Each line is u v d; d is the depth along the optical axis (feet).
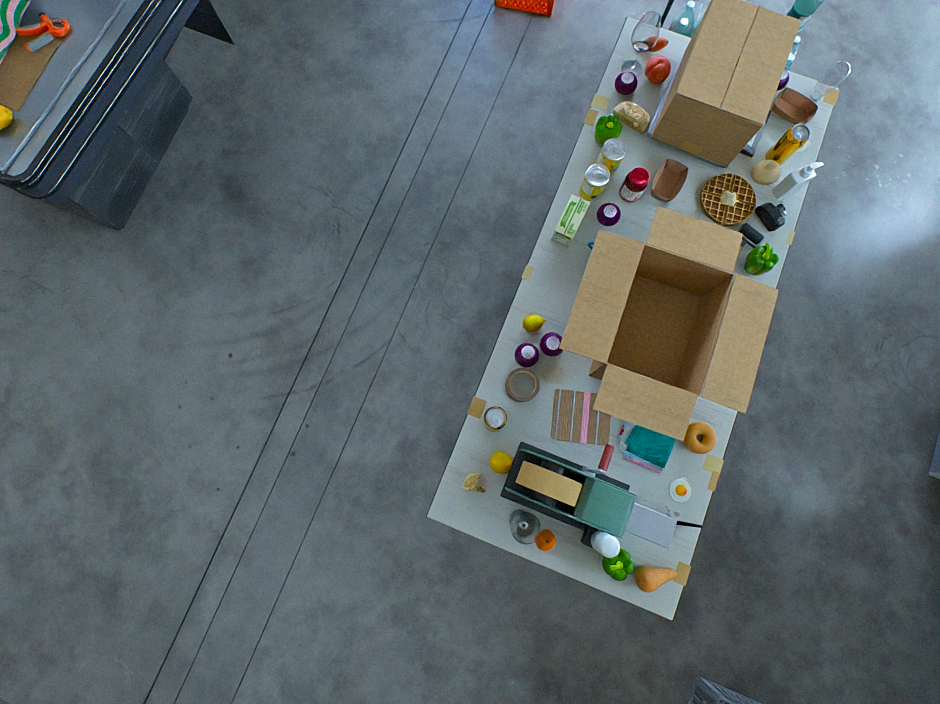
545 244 6.090
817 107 6.245
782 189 6.030
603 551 4.788
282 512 8.286
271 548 8.191
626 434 5.668
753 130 5.471
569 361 5.846
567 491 4.972
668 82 6.458
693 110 5.541
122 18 6.719
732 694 7.662
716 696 7.239
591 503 5.048
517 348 5.732
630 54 6.528
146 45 6.825
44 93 6.485
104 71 6.439
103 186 8.169
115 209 8.546
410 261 9.017
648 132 6.199
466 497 5.589
